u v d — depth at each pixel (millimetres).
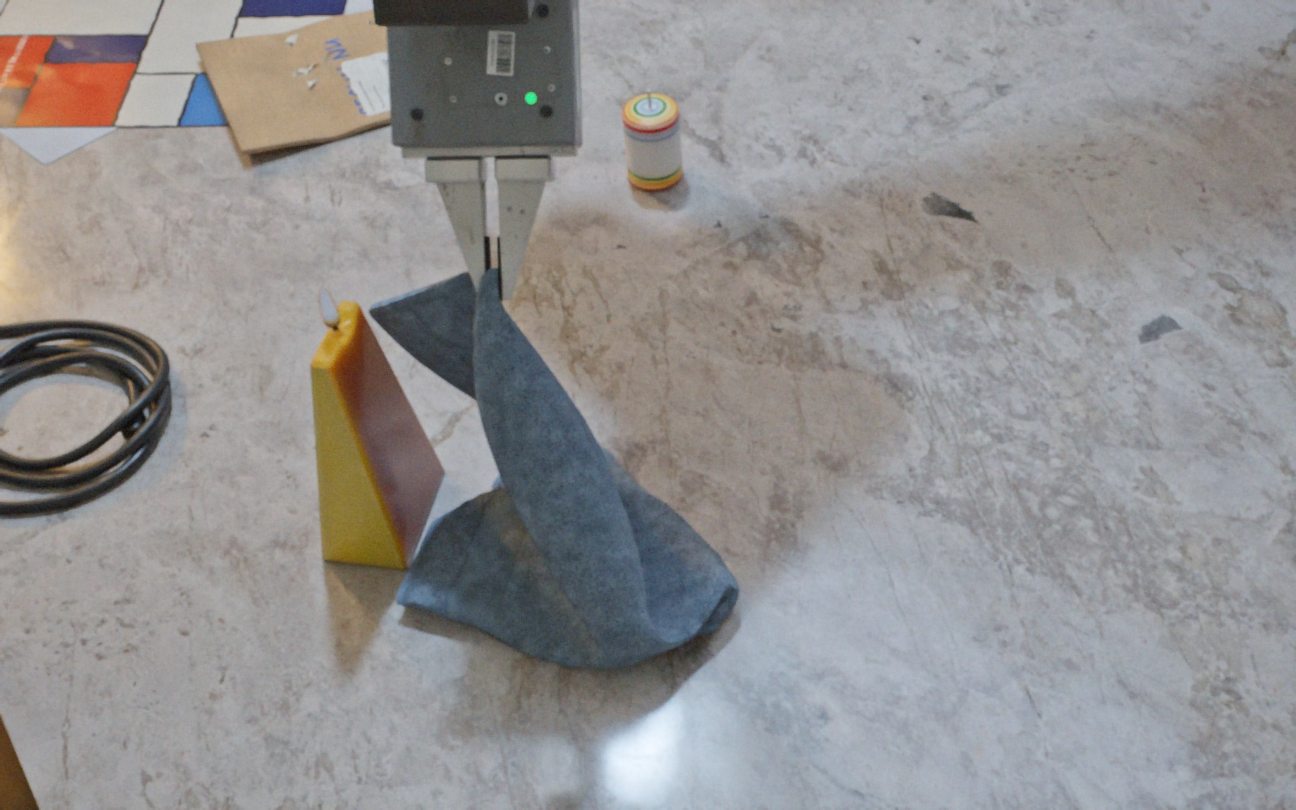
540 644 920
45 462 1039
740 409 1044
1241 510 964
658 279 1132
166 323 1132
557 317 1112
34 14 1393
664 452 1023
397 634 942
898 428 1024
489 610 930
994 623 921
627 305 1116
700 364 1073
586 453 880
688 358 1078
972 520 971
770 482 1001
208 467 1040
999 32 1297
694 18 1339
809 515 982
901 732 878
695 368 1071
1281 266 1099
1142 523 962
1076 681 893
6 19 1390
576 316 1112
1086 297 1092
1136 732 870
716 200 1184
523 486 871
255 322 1128
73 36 1369
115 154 1263
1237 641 904
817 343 1080
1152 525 961
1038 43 1284
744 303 1110
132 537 1005
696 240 1157
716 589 916
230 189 1227
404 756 888
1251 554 943
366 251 1171
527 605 934
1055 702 885
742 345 1083
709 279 1128
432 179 830
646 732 888
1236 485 977
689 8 1349
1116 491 980
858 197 1176
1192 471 986
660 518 973
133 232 1200
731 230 1161
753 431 1030
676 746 881
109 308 1146
